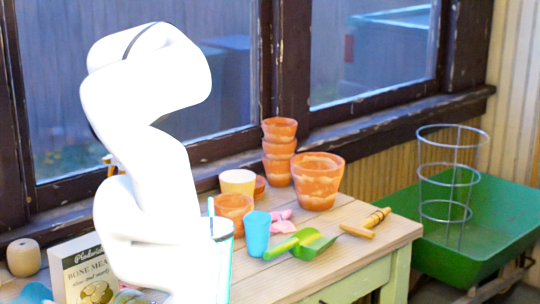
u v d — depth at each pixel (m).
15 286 1.507
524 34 2.898
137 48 0.948
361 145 2.522
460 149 3.089
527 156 3.017
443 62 2.895
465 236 2.748
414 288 2.757
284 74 2.172
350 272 1.624
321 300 1.612
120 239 0.975
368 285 1.750
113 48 0.944
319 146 2.290
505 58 2.991
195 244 0.998
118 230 0.947
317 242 1.709
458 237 2.739
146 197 0.891
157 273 0.995
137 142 0.834
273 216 1.826
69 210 1.757
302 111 2.276
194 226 0.951
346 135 2.380
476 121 3.128
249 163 2.092
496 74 3.043
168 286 1.000
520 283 3.163
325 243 1.624
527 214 2.716
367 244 1.704
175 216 0.914
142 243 1.011
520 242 2.405
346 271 1.611
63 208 1.769
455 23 2.807
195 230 0.958
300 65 2.213
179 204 0.907
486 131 3.148
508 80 3.004
